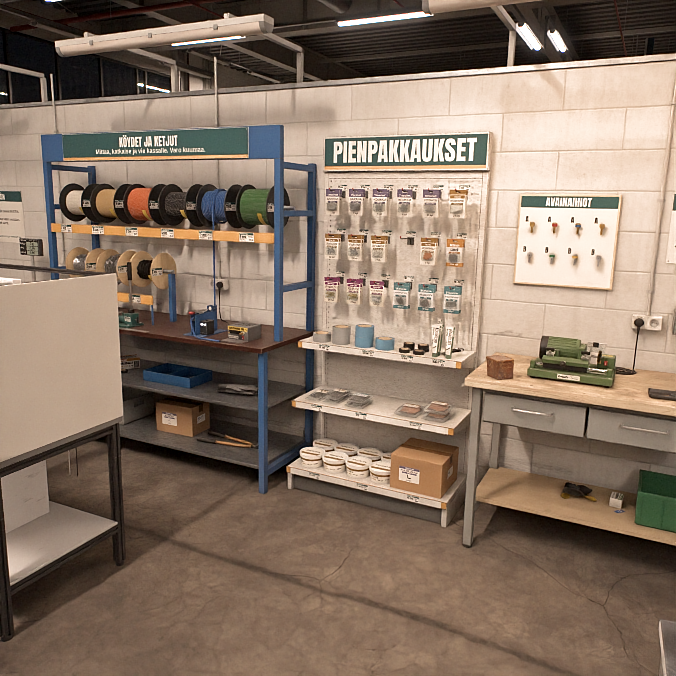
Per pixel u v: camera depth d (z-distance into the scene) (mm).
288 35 12478
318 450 3854
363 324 3684
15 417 2367
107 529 2878
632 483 3382
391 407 3674
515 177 3384
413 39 15112
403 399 3834
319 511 3560
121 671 2317
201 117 4217
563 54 14692
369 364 3912
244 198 3770
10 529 2826
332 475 3682
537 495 3302
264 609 2687
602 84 3126
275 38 3621
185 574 2929
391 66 18134
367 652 2442
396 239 3737
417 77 3518
